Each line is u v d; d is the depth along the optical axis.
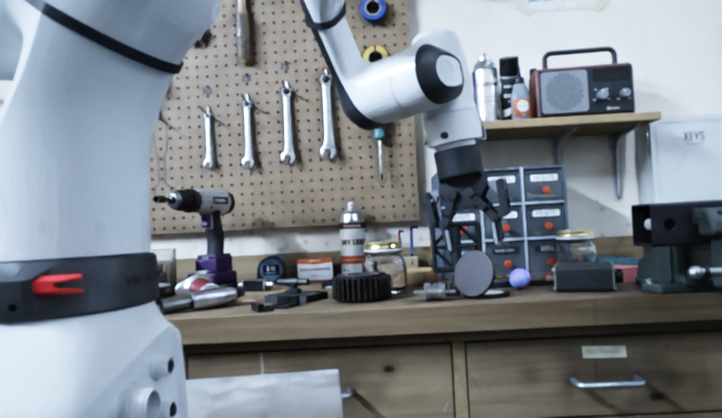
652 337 0.864
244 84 1.421
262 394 0.524
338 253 1.403
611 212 1.410
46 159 0.352
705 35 1.414
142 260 0.391
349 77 0.843
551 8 1.426
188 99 1.425
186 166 1.421
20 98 0.347
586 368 0.866
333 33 0.804
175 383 0.412
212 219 1.255
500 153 1.422
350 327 0.846
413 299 0.927
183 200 1.143
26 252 0.349
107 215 0.371
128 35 0.352
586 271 0.904
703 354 0.861
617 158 1.397
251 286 1.199
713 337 0.861
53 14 0.338
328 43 0.810
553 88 1.289
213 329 0.852
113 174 0.375
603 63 1.420
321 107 1.414
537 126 1.240
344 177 1.407
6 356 0.313
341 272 1.402
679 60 1.414
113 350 0.343
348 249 1.328
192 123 1.423
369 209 1.403
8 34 0.377
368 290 0.918
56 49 0.343
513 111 1.291
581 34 1.424
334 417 0.449
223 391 0.541
